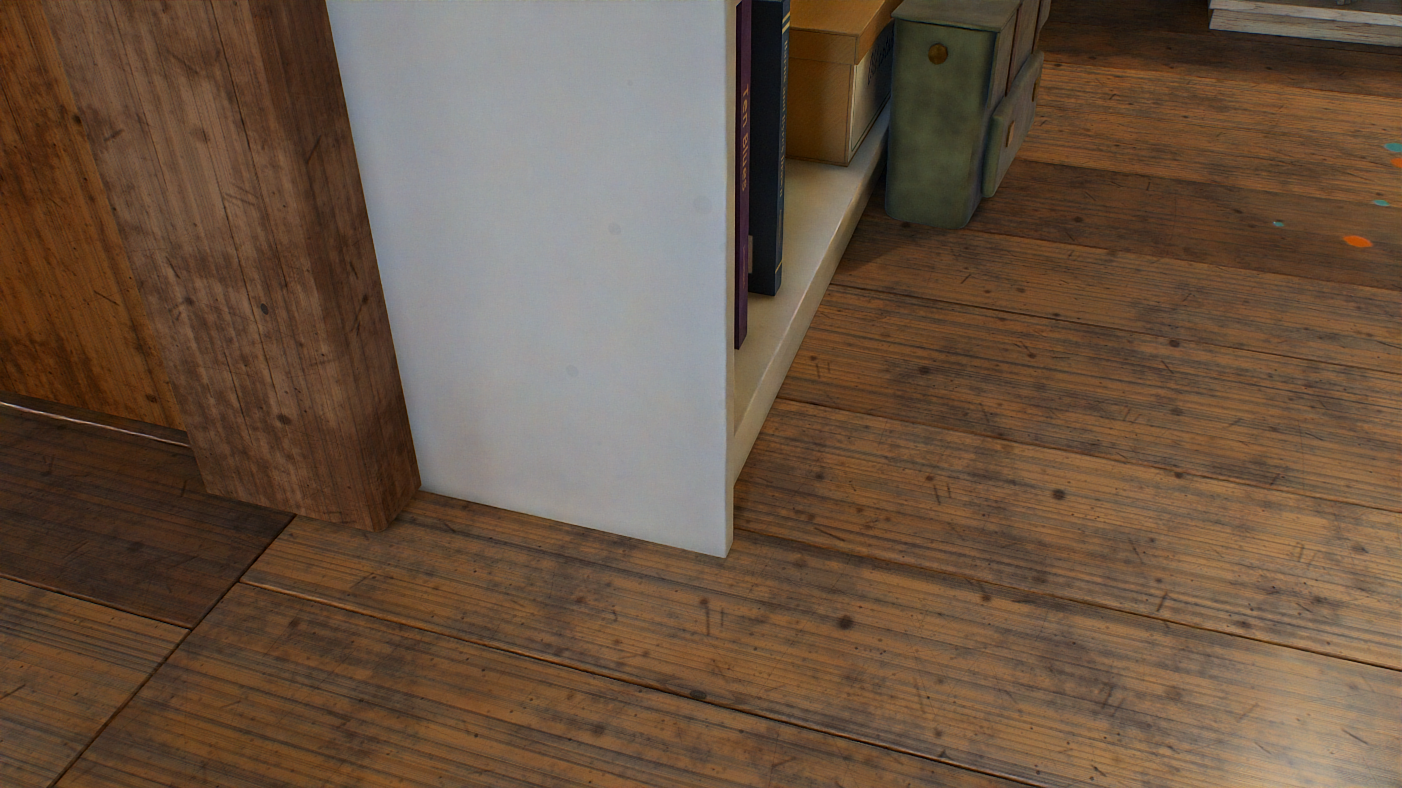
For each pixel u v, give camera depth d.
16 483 1.041
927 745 0.811
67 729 0.826
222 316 0.885
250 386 0.920
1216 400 1.129
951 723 0.826
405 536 0.983
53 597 0.929
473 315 0.893
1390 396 1.132
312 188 0.799
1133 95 1.738
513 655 0.878
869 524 0.992
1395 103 1.710
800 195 1.263
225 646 0.887
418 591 0.932
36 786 0.788
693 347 0.845
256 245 0.832
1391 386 1.146
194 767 0.800
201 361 0.921
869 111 1.371
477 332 0.902
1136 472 1.044
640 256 0.814
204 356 0.917
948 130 1.331
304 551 0.970
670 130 0.751
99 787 0.787
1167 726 0.822
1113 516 0.998
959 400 1.132
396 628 0.901
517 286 0.864
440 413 0.965
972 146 1.337
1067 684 0.853
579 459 0.945
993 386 1.150
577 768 0.797
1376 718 0.826
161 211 0.842
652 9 0.709
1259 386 1.147
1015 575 0.942
